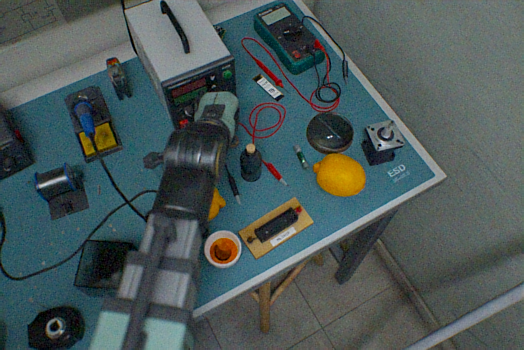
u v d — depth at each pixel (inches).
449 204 46.84
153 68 33.04
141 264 20.79
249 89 39.38
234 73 34.60
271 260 32.83
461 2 33.75
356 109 38.59
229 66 33.65
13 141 32.81
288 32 39.60
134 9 35.38
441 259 53.19
